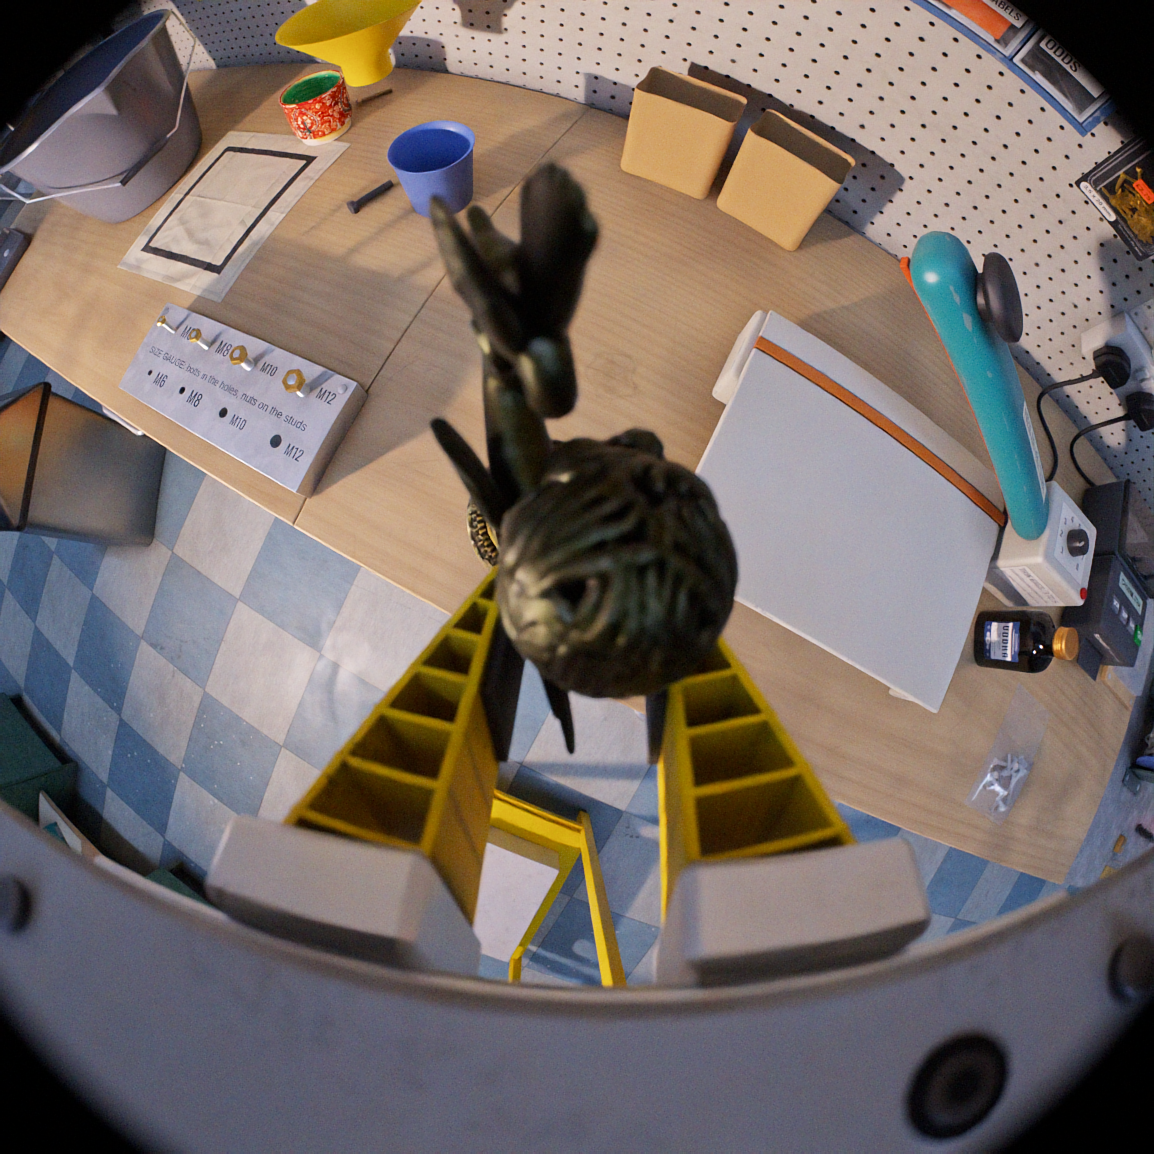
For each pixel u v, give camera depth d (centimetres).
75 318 45.3
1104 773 49.1
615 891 133.2
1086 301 33.9
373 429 46.6
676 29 33.4
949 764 47.6
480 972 129.8
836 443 40.8
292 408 42.9
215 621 131.7
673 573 5.2
